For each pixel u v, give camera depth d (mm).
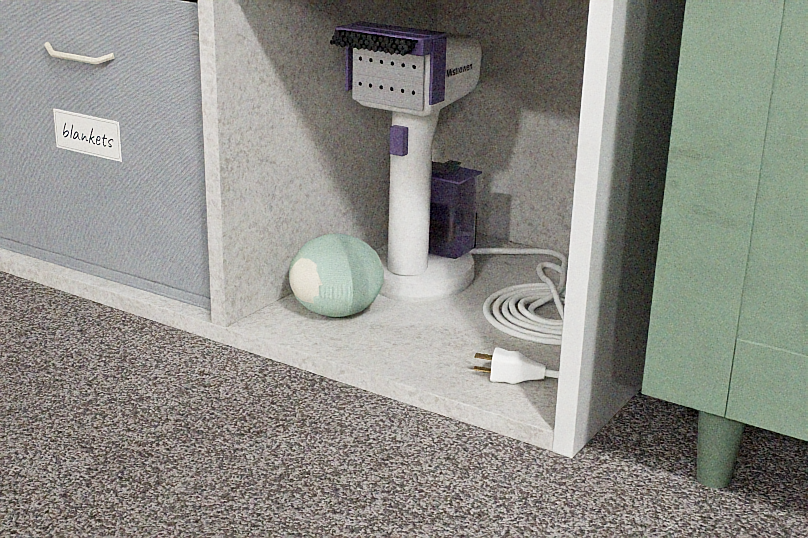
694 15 727
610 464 916
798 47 701
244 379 1037
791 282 748
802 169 722
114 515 834
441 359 1044
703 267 776
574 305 877
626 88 843
